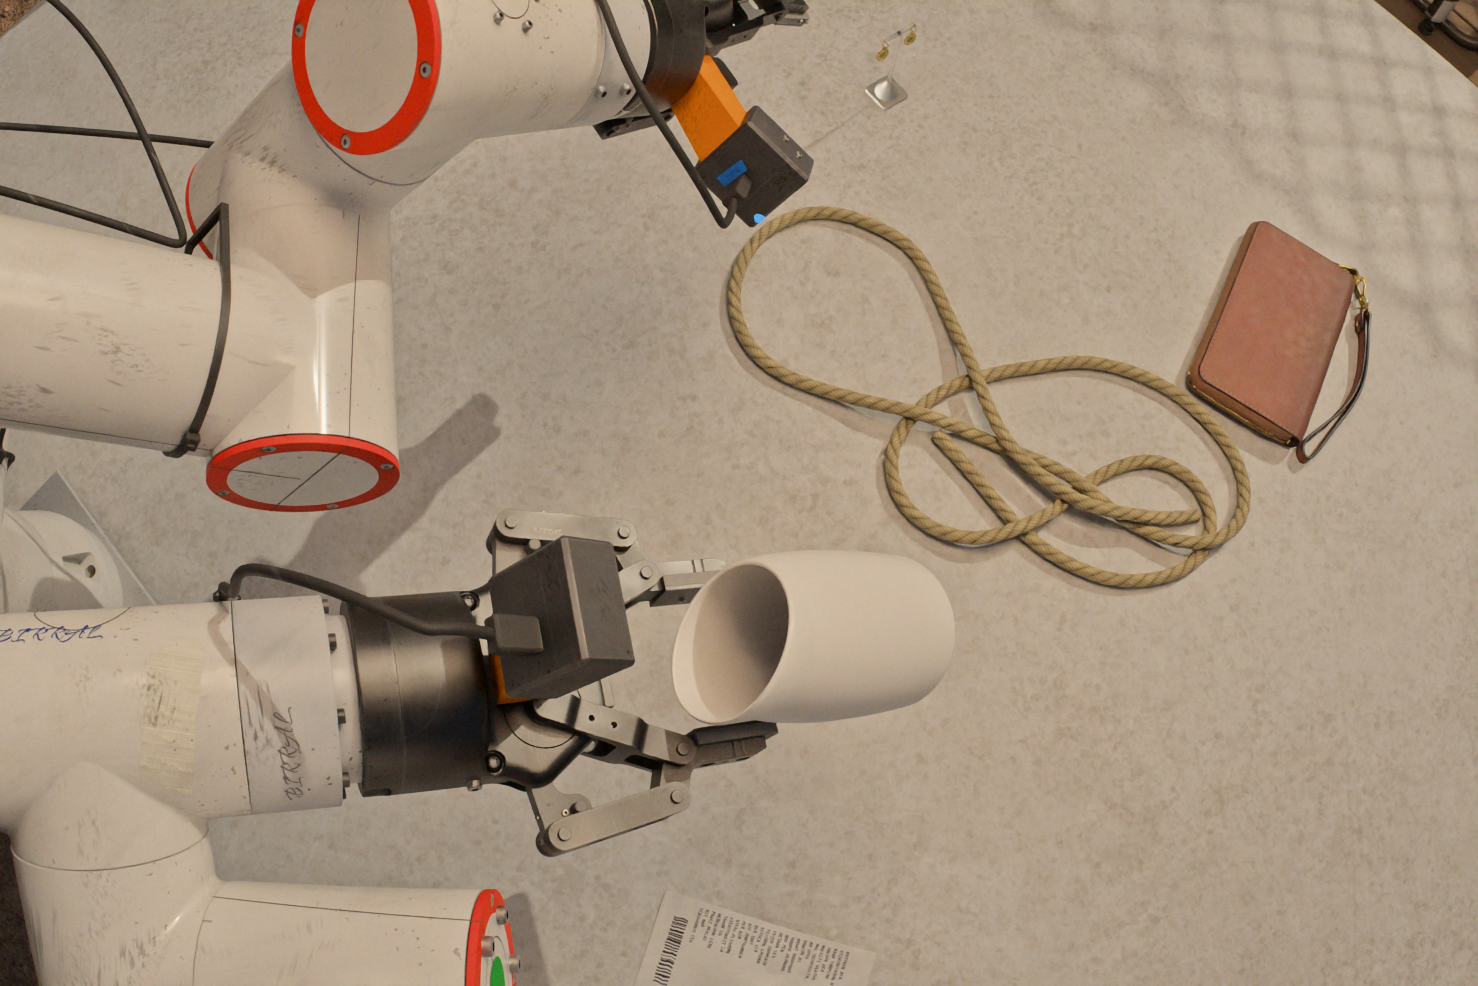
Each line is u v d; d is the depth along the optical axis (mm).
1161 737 723
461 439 778
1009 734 722
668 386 794
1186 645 744
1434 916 681
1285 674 738
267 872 678
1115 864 695
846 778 711
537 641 356
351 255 438
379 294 448
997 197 853
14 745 323
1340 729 726
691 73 526
